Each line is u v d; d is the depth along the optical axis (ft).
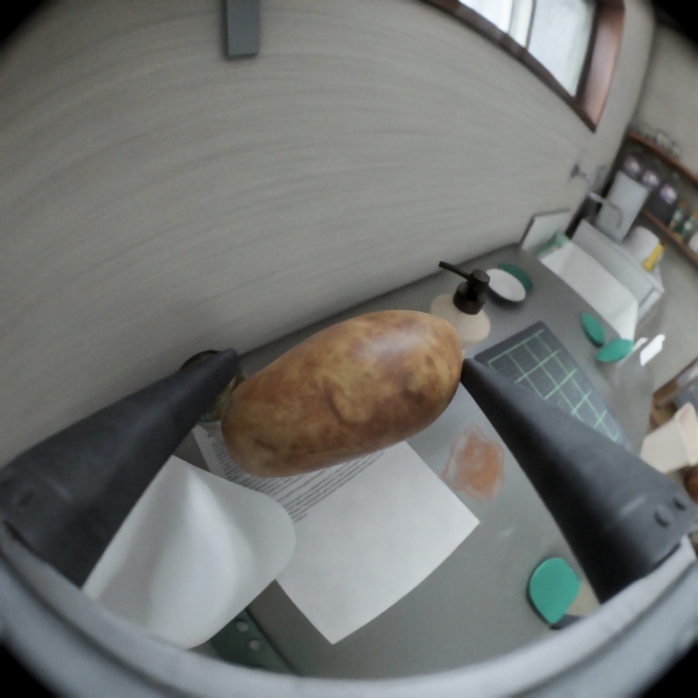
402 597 0.590
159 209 0.541
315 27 0.353
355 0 0.305
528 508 0.760
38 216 0.298
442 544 0.705
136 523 0.206
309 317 1.259
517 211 1.668
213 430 0.667
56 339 0.522
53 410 0.630
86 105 0.221
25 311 0.390
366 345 0.261
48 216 0.321
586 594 1.661
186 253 0.687
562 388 1.100
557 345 1.285
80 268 0.475
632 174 2.146
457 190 1.151
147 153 0.414
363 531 0.740
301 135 0.614
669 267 2.377
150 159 0.431
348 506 0.793
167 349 0.881
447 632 0.486
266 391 0.257
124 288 0.617
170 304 0.768
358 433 0.238
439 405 0.262
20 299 0.360
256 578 0.263
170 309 0.781
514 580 0.582
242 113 0.479
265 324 1.120
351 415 0.236
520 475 0.850
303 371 0.254
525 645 0.380
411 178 0.954
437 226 1.288
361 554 0.689
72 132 0.241
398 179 0.927
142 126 0.356
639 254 2.283
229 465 0.848
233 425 0.266
